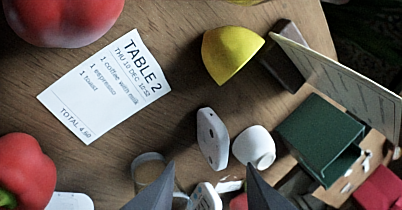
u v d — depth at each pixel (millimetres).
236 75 261
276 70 260
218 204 305
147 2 177
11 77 155
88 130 214
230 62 184
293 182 2504
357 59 1163
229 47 184
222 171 355
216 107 275
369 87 144
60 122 197
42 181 158
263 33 245
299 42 252
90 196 264
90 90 195
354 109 225
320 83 250
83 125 209
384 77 1051
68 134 208
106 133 227
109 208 292
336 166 359
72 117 199
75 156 224
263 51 242
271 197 130
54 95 181
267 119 333
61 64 172
